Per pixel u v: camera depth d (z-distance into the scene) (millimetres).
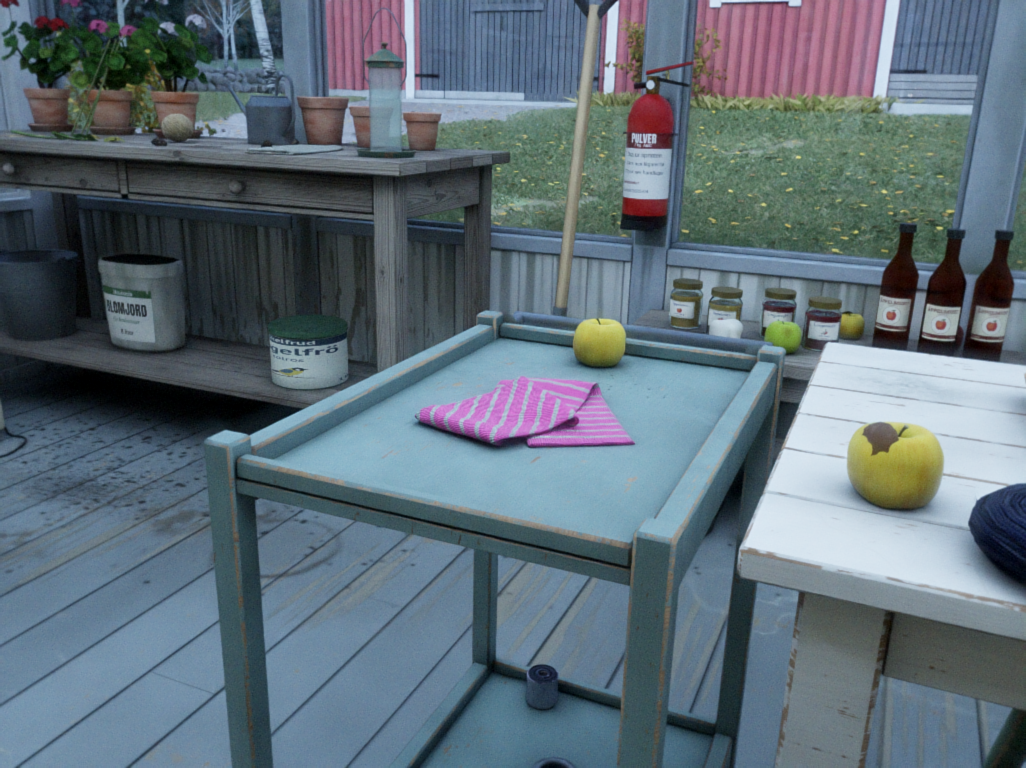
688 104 2174
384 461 746
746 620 1097
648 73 2061
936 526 566
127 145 2150
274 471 686
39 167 2291
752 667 1586
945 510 589
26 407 2770
